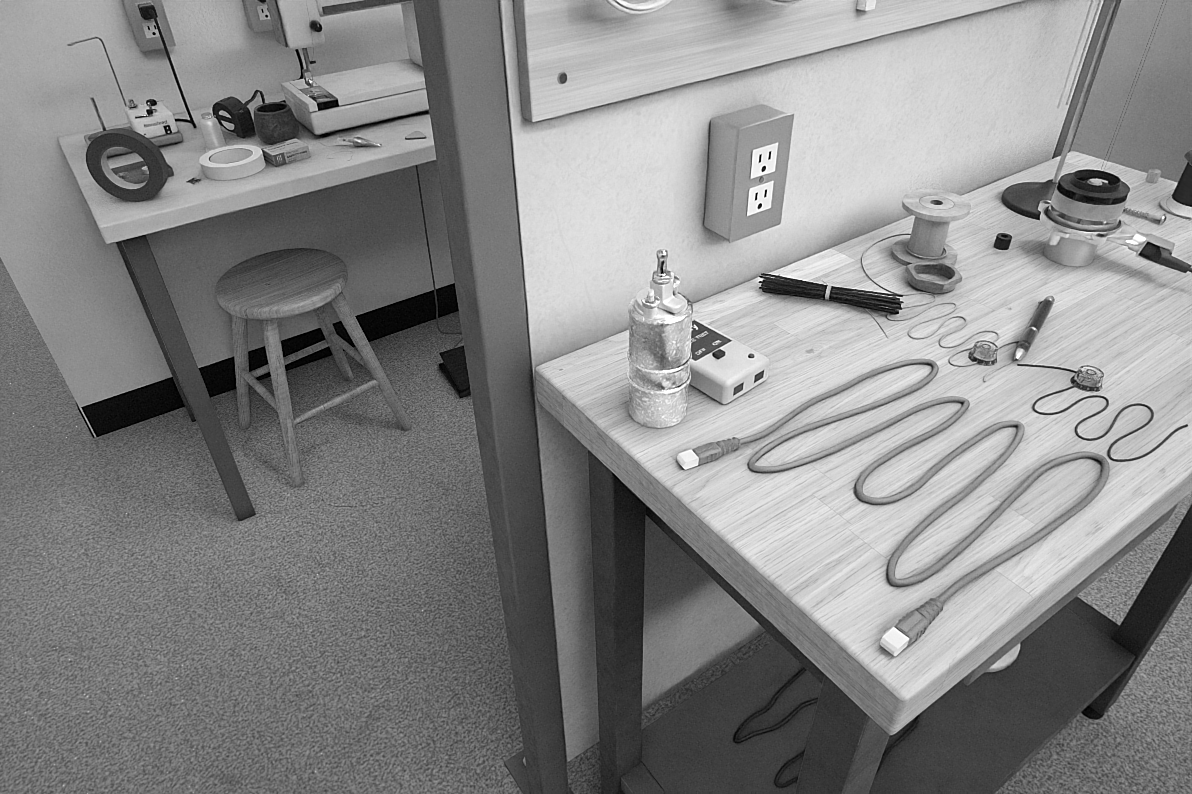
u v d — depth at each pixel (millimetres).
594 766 1400
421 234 2392
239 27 1860
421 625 1641
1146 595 1265
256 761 1421
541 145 693
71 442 2124
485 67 629
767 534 608
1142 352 782
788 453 679
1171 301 854
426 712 1488
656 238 825
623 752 1147
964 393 738
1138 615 1289
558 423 878
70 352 1999
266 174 1552
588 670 1177
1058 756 1396
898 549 586
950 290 875
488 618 1651
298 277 1876
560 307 797
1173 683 1500
